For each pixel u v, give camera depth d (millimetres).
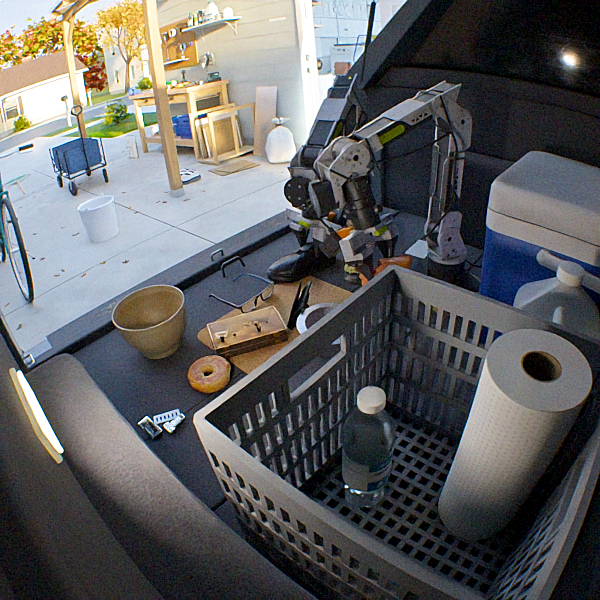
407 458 595
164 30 4842
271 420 434
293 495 280
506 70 968
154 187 3973
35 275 2614
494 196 642
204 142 4428
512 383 332
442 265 905
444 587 201
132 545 264
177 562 254
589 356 379
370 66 1169
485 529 424
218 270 1156
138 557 255
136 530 277
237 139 4432
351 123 1063
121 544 264
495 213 649
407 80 1148
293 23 3514
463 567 415
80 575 93
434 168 833
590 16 674
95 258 2719
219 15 3876
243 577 245
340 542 261
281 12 3527
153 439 666
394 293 556
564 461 418
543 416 300
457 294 483
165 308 916
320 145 989
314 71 3796
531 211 597
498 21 885
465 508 423
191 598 228
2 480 113
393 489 542
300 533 316
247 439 413
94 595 88
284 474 498
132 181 4308
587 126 803
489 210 664
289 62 3805
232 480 369
